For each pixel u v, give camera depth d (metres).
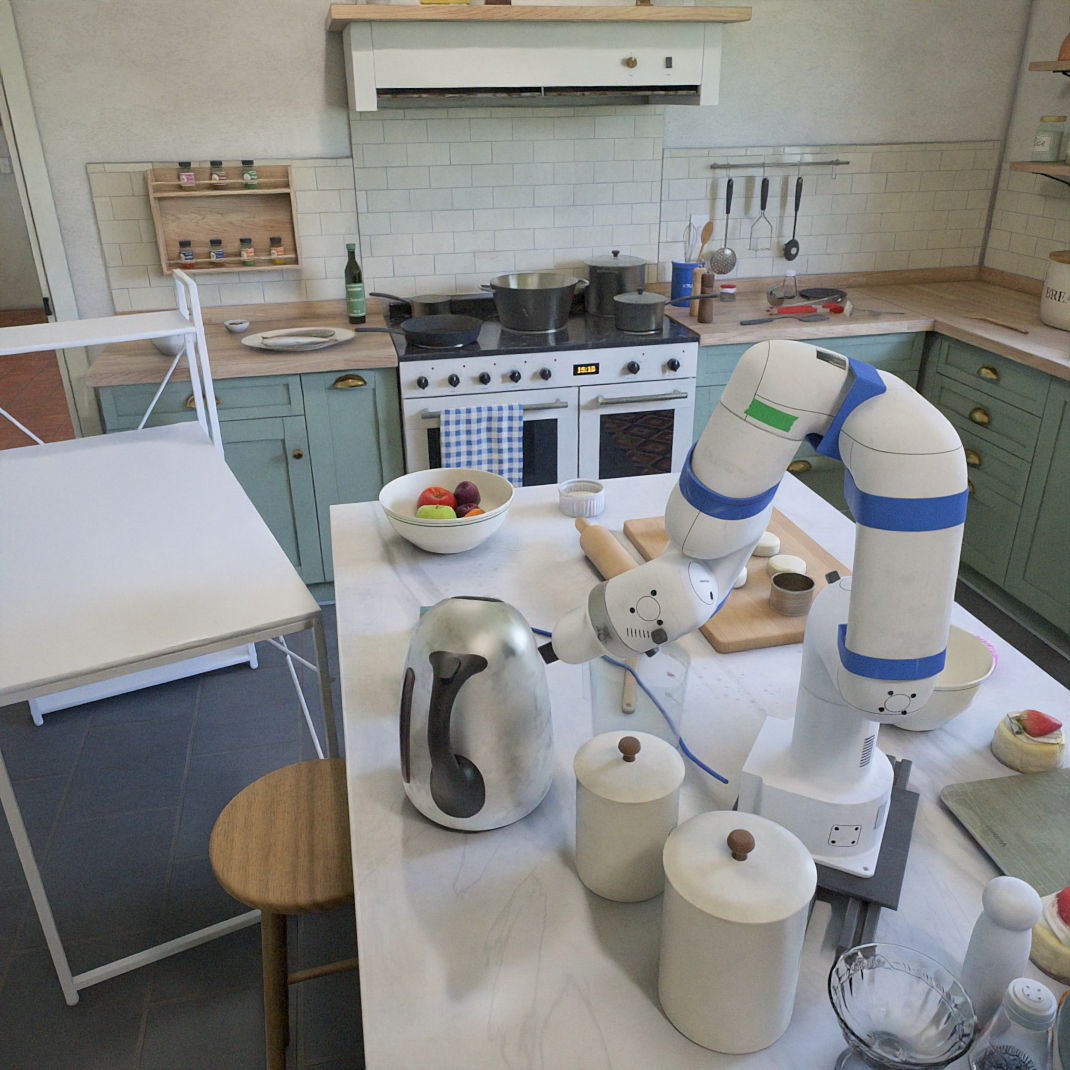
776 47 3.389
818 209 3.667
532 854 1.004
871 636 0.746
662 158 3.465
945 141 3.673
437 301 3.394
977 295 3.655
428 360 2.961
